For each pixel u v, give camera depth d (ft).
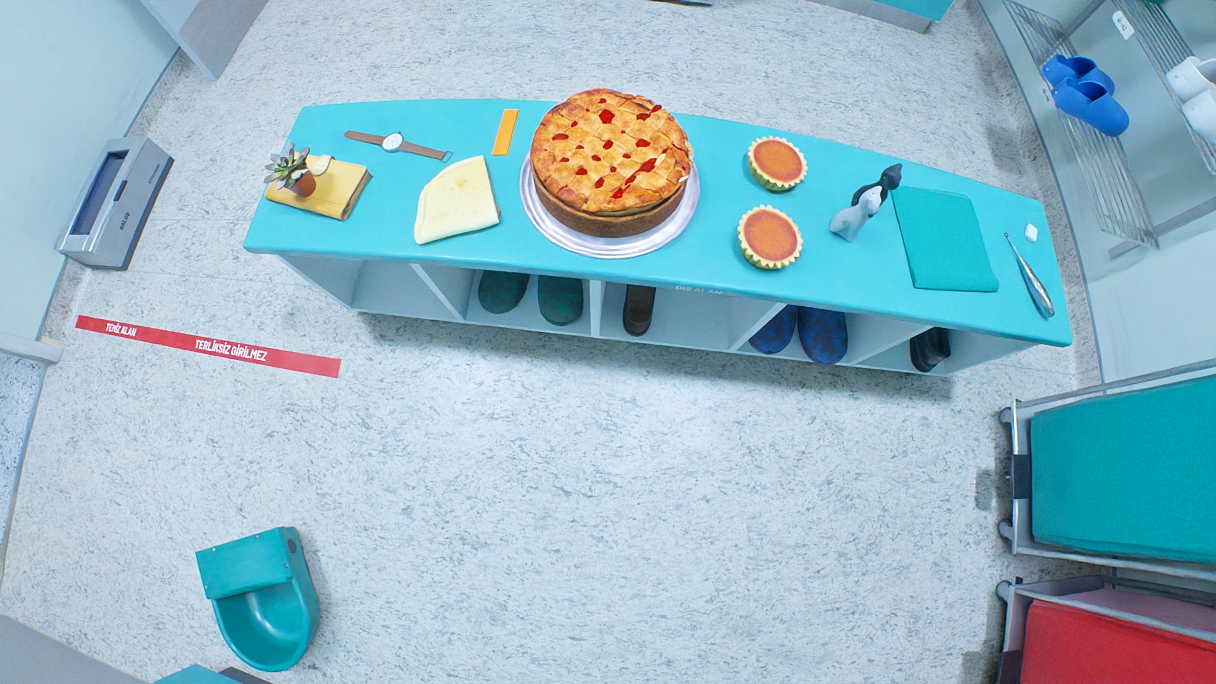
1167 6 2.225
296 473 3.278
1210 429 1.510
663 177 1.966
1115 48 2.803
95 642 2.722
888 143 4.183
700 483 3.297
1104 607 1.893
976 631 2.874
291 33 4.737
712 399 3.465
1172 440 1.721
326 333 3.599
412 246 2.183
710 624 3.005
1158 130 2.504
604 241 2.148
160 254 3.845
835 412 3.430
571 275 2.196
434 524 3.203
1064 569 2.967
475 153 2.331
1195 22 2.030
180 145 4.267
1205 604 1.842
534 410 3.442
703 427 3.409
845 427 3.397
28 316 3.114
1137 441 1.951
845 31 4.690
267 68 4.558
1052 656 2.184
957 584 3.004
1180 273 2.392
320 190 2.213
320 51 4.588
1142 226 2.745
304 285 3.720
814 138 2.383
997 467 3.267
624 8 4.675
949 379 3.494
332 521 3.184
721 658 2.928
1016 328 2.079
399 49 4.524
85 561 2.937
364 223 2.223
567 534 3.198
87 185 3.526
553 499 3.267
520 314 3.408
